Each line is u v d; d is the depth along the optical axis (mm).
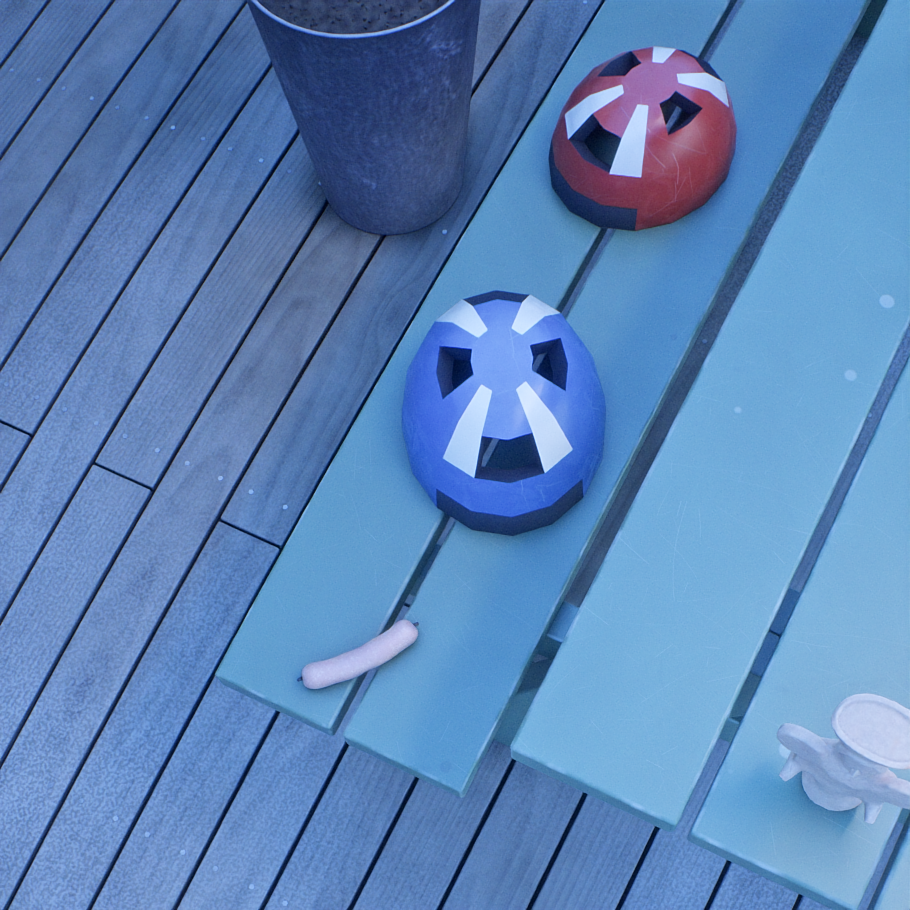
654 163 1482
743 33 1616
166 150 2065
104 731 1896
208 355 1999
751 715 1160
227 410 1982
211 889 1856
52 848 1866
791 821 1144
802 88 1602
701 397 1212
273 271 2024
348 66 1605
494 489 1423
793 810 1146
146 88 2087
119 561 1940
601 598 1178
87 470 1974
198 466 1966
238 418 1980
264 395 1986
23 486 1961
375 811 1876
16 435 1976
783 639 1173
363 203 1945
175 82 2089
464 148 1947
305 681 1444
